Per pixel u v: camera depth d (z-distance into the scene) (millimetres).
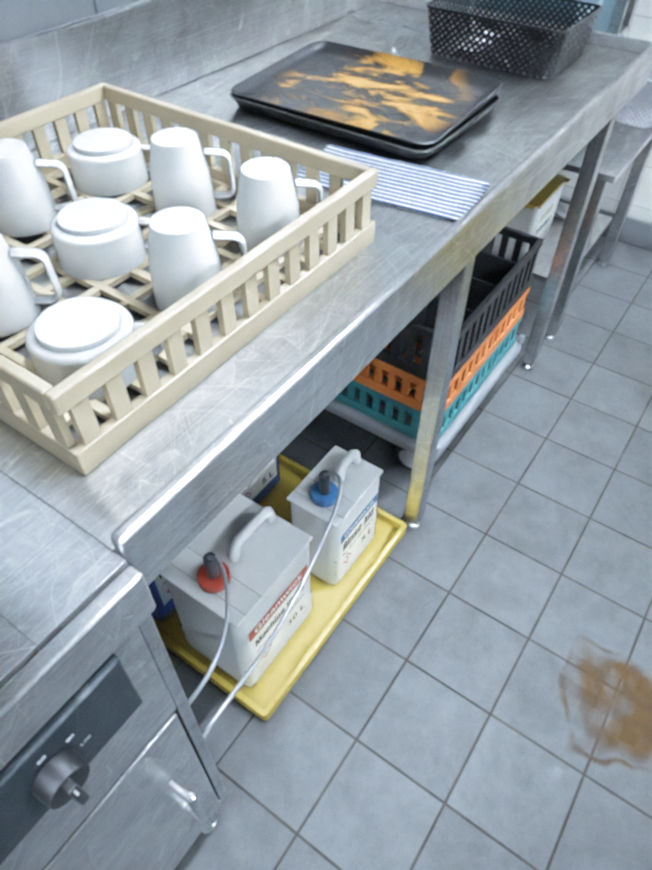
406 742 1284
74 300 651
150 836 845
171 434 625
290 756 1265
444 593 1508
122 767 686
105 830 716
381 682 1365
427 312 1507
